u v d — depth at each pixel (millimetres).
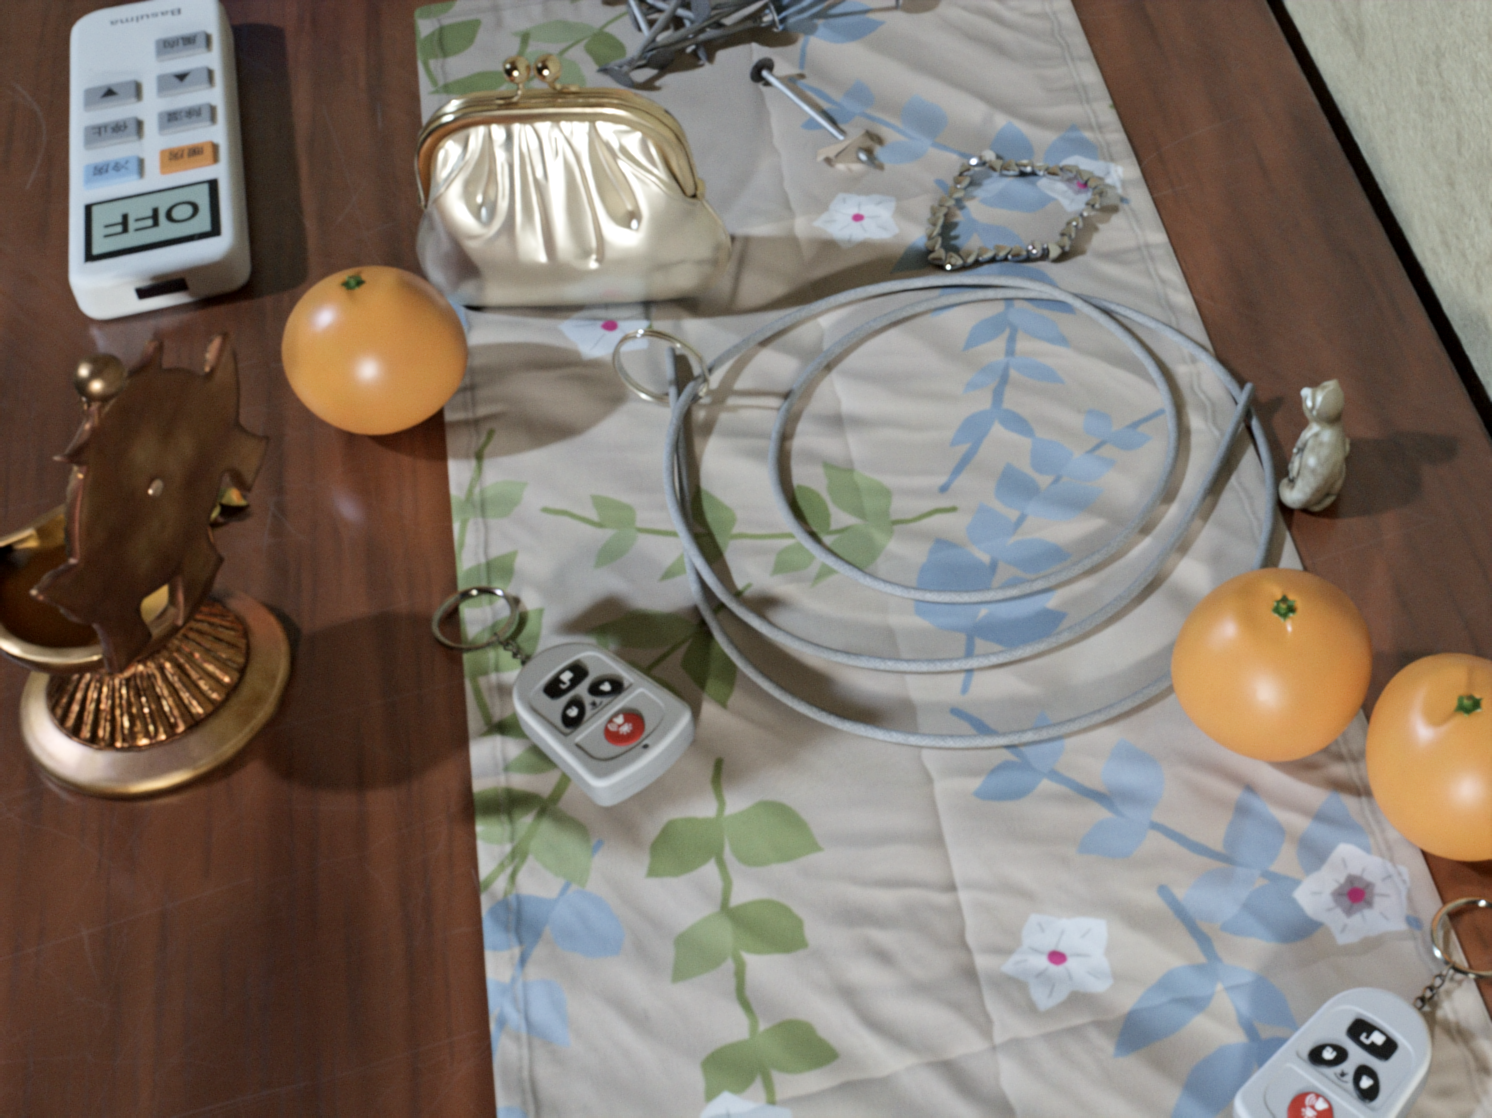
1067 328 758
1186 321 760
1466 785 583
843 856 615
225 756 634
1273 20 878
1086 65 857
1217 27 874
